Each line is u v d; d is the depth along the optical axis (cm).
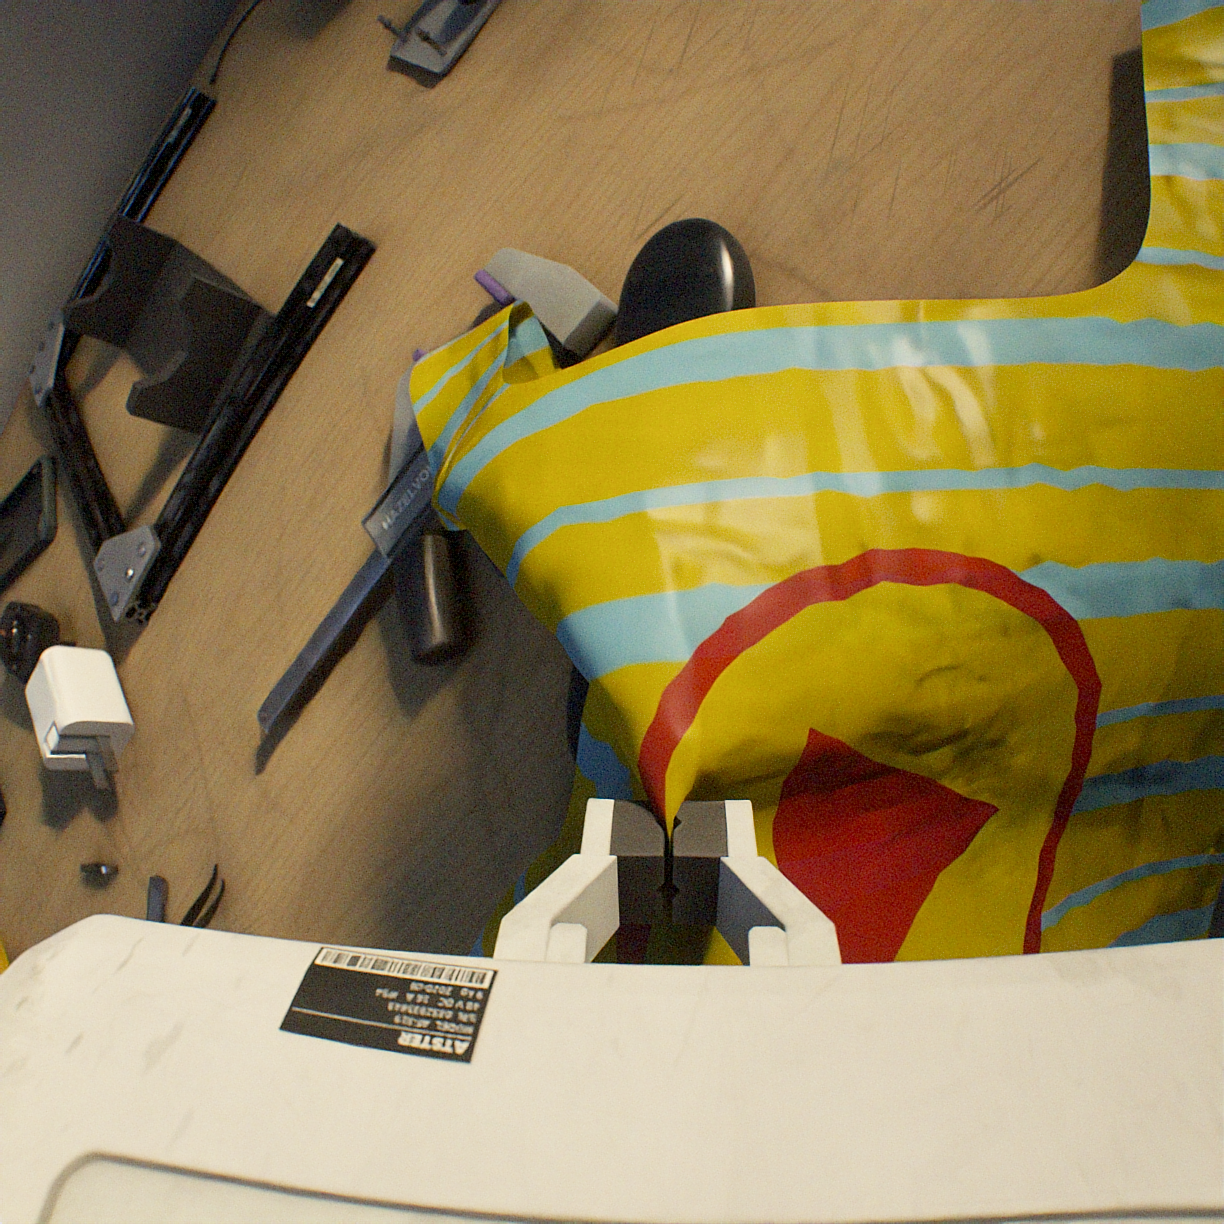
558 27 39.6
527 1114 9.3
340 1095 9.4
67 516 59.8
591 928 14.3
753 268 32.5
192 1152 8.6
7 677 63.2
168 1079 9.4
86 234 65.7
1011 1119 8.8
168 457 52.4
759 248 32.4
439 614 35.8
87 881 53.1
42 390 60.8
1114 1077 9.1
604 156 36.9
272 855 42.7
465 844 36.3
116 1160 8.6
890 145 30.0
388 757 39.1
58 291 67.4
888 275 29.6
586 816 15.4
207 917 44.6
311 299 43.4
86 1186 8.3
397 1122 9.1
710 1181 8.5
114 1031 10.0
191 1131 8.8
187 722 47.8
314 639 40.2
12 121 55.7
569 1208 8.2
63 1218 8.0
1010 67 27.8
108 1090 9.2
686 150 34.7
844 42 31.4
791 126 32.3
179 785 47.7
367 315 43.6
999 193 27.7
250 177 52.4
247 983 10.9
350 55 48.8
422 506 36.4
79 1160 8.5
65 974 10.7
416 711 38.5
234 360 48.9
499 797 35.6
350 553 41.9
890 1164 8.5
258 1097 9.3
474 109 41.8
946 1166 8.4
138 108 61.2
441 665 38.0
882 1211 8.0
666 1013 10.6
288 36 53.5
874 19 30.8
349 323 44.3
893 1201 8.1
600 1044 10.2
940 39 29.3
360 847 39.4
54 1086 9.2
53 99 56.5
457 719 37.2
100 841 52.4
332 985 10.9
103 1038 9.9
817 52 32.0
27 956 10.9
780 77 32.8
